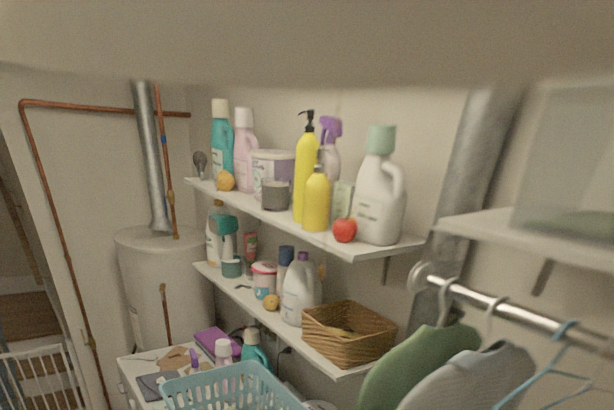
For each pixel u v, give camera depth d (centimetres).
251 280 193.4
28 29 68.6
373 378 87.0
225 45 22.6
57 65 59.4
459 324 91.6
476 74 12.2
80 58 48.2
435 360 94.9
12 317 342.4
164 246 215.1
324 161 125.3
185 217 266.8
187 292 229.6
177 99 235.1
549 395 104.4
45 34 59.5
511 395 72.2
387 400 93.7
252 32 20.4
